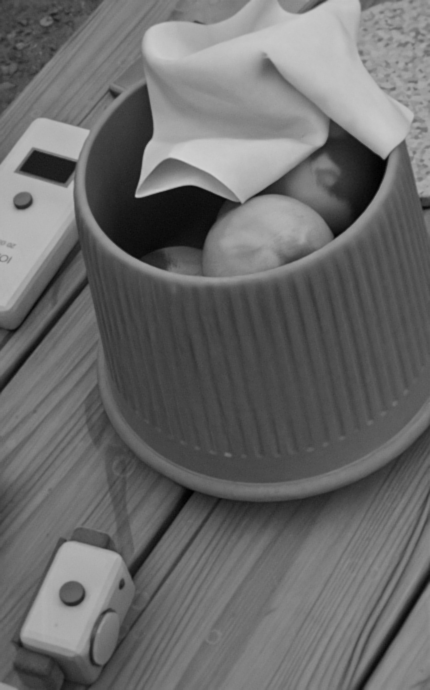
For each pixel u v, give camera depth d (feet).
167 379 2.596
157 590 2.753
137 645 2.696
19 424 3.008
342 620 2.664
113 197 2.748
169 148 2.500
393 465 2.827
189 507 2.842
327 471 2.711
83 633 2.580
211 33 2.561
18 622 2.757
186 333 2.480
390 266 2.506
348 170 2.562
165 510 2.848
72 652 2.566
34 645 2.588
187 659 2.666
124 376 2.706
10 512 2.895
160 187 2.480
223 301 2.403
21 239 3.171
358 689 2.621
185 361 2.527
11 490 2.923
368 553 2.731
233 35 2.569
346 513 2.785
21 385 3.062
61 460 2.945
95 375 3.048
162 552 2.796
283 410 2.590
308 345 2.489
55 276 3.211
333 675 2.607
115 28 3.624
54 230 3.173
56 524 2.864
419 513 2.761
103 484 2.900
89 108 3.482
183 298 2.415
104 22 3.643
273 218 2.458
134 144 2.739
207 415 2.622
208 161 2.455
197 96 2.554
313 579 2.718
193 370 2.545
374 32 3.424
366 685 2.591
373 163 2.601
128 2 3.671
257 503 2.825
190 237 3.018
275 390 2.548
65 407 3.015
